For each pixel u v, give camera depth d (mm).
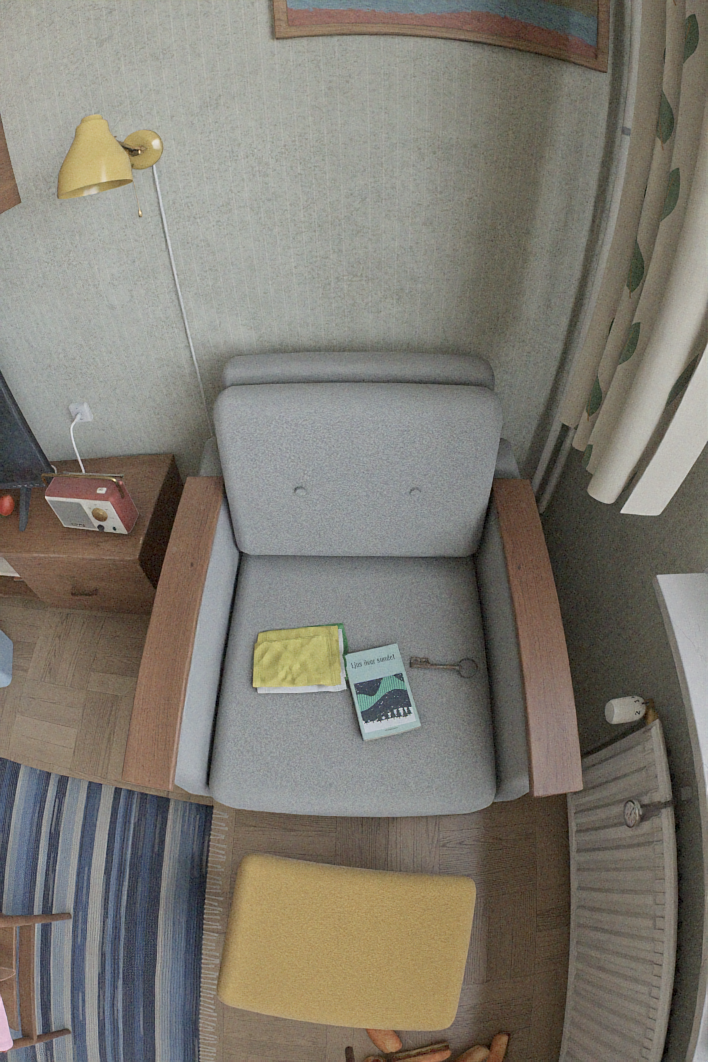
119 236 790
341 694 885
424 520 967
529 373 1049
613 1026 389
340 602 1011
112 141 476
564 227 740
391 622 977
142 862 986
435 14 407
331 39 474
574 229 739
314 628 968
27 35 344
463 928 613
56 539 1111
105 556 1072
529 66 473
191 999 731
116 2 345
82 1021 614
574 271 817
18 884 879
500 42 431
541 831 1013
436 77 526
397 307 942
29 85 451
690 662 550
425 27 430
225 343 1027
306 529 996
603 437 616
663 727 712
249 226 797
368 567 1063
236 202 752
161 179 697
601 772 803
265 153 669
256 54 496
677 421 475
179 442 1282
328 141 651
